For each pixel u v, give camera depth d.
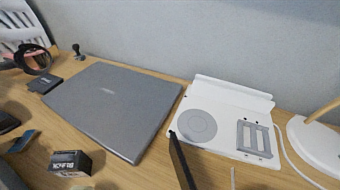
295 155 0.211
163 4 0.284
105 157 0.201
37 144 0.199
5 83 0.328
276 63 0.268
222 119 0.256
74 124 0.218
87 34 0.437
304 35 0.208
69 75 0.372
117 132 0.215
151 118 0.242
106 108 0.253
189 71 0.382
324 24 0.189
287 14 0.201
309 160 0.194
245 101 0.264
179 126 0.237
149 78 0.336
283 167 0.195
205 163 0.205
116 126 0.224
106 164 0.193
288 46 0.234
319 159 0.187
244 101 0.265
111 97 0.277
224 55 0.311
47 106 0.261
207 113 0.264
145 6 0.302
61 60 0.449
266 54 0.267
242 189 0.173
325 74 0.232
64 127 0.234
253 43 0.265
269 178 0.182
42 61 0.378
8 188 0.133
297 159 0.205
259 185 0.175
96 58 0.459
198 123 0.244
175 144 0.163
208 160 0.209
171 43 0.346
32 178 0.160
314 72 0.239
